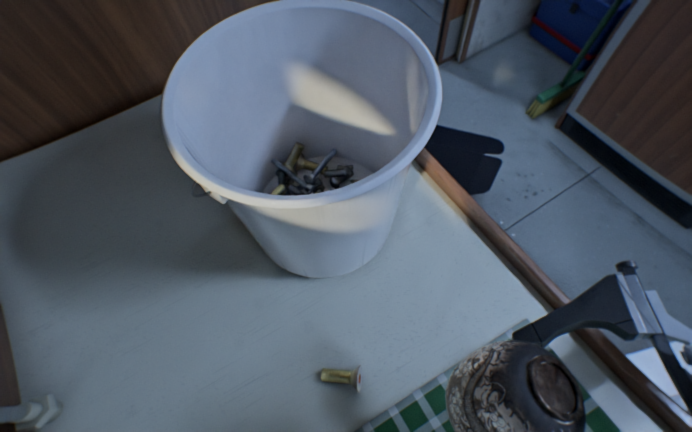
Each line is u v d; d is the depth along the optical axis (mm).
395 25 459
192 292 598
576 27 1890
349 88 571
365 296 583
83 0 627
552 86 1800
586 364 529
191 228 648
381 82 528
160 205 671
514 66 2026
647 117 1442
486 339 548
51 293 607
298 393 527
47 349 569
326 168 668
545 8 1971
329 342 555
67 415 530
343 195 356
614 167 1687
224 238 637
